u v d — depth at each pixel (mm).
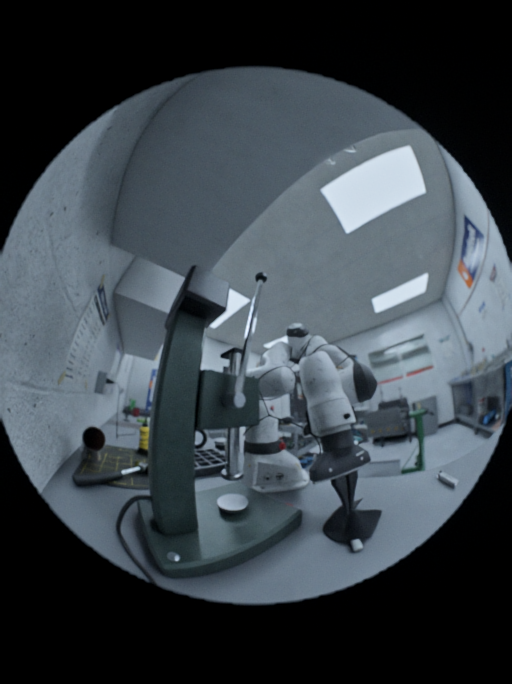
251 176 193
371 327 3068
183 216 258
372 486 192
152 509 105
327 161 186
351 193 828
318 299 2261
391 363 6557
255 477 312
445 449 569
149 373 2337
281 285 2012
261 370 473
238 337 3552
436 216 575
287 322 2925
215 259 376
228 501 176
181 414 168
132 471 236
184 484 128
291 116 74
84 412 319
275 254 1559
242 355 236
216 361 3455
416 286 1660
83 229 127
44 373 105
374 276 1698
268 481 309
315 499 217
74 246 125
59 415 144
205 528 105
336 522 115
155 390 180
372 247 1304
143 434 484
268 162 167
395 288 1808
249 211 261
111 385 797
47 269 76
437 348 1726
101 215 157
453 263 898
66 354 198
